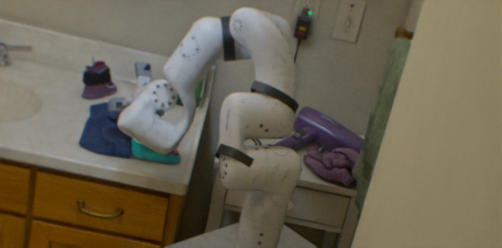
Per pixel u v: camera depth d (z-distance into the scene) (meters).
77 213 2.555
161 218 2.552
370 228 1.910
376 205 1.893
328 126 2.843
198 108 2.878
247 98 2.129
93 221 2.564
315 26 2.859
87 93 2.768
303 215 2.760
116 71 2.925
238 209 2.763
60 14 2.872
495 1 1.377
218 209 2.763
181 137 2.347
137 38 2.897
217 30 2.226
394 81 2.258
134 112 2.317
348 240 2.797
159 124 2.340
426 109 1.645
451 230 1.387
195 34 2.232
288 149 2.183
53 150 2.496
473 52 1.436
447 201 1.431
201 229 3.203
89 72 2.738
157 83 2.344
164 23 2.872
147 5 2.848
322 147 2.807
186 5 2.844
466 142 1.391
